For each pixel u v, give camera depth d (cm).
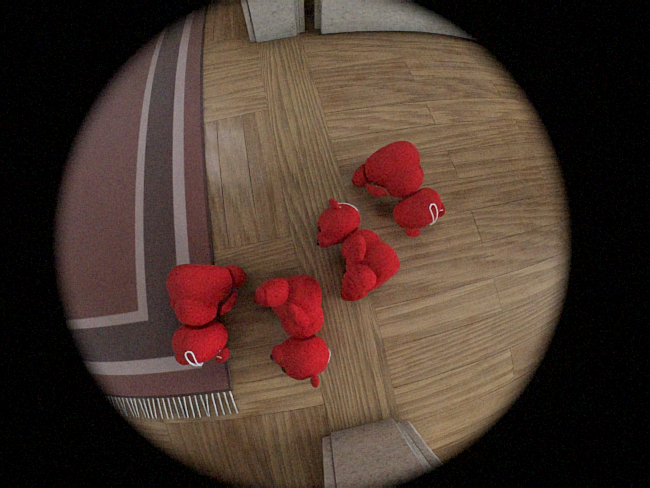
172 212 43.2
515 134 47.5
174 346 30.4
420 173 35.2
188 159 45.8
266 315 39.3
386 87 50.1
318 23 52.8
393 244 41.8
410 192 36.1
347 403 35.8
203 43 55.1
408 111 48.5
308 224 42.8
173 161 45.8
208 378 36.5
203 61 53.2
